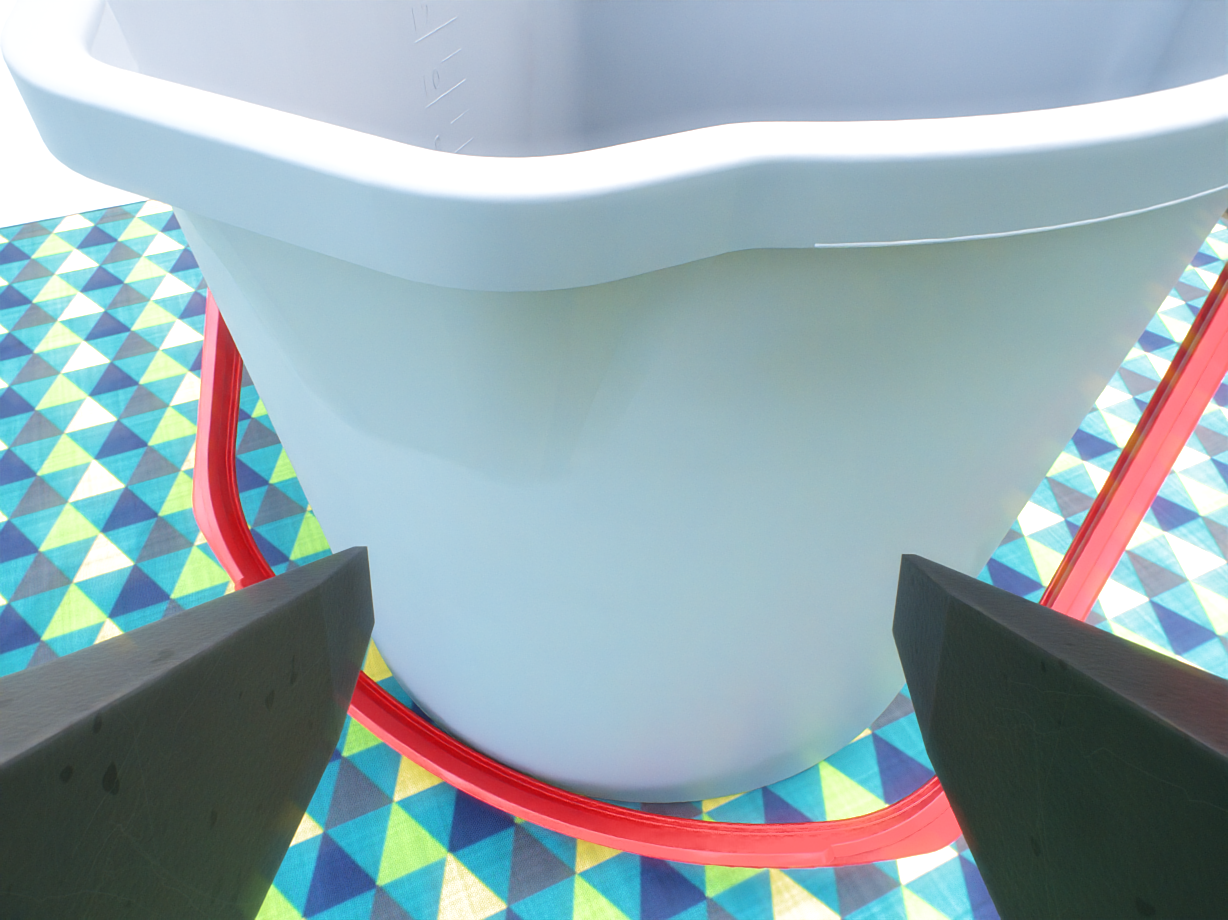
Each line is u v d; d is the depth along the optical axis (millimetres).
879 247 126
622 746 272
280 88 290
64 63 117
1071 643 70
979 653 78
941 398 158
